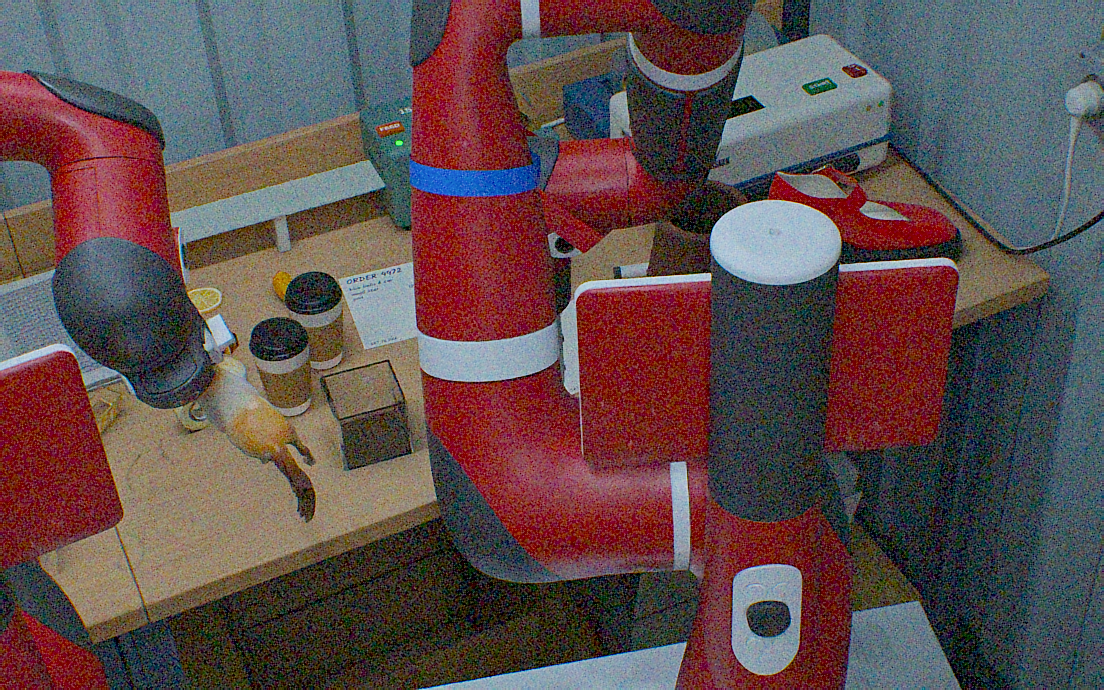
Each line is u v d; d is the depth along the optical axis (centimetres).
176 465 179.6
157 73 209.5
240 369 189.9
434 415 121.3
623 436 114.2
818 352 104.1
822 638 123.3
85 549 170.4
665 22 113.5
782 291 99.5
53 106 117.8
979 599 253.2
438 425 121.1
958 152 220.6
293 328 180.4
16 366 103.3
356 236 211.4
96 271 116.1
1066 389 211.8
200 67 211.7
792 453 108.7
